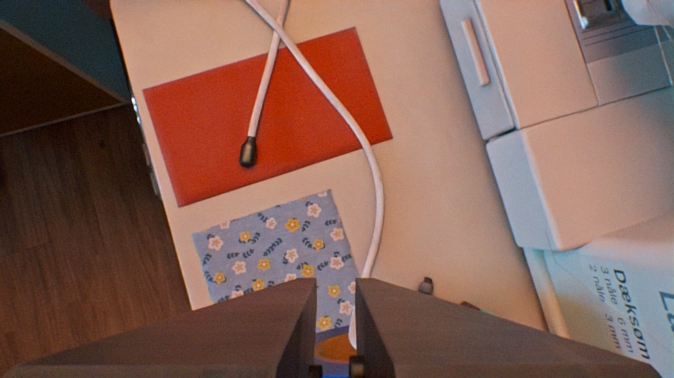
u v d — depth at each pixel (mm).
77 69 906
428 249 420
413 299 88
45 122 1136
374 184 421
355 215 418
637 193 338
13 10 719
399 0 438
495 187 429
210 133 414
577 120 340
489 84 362
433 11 439
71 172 1206
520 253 426
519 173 357
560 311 393
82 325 1177
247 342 53
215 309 76
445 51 437
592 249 324
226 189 410
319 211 414
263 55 423
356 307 125
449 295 418
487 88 368
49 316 1173
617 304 306
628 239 300
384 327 62
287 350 54
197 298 402
